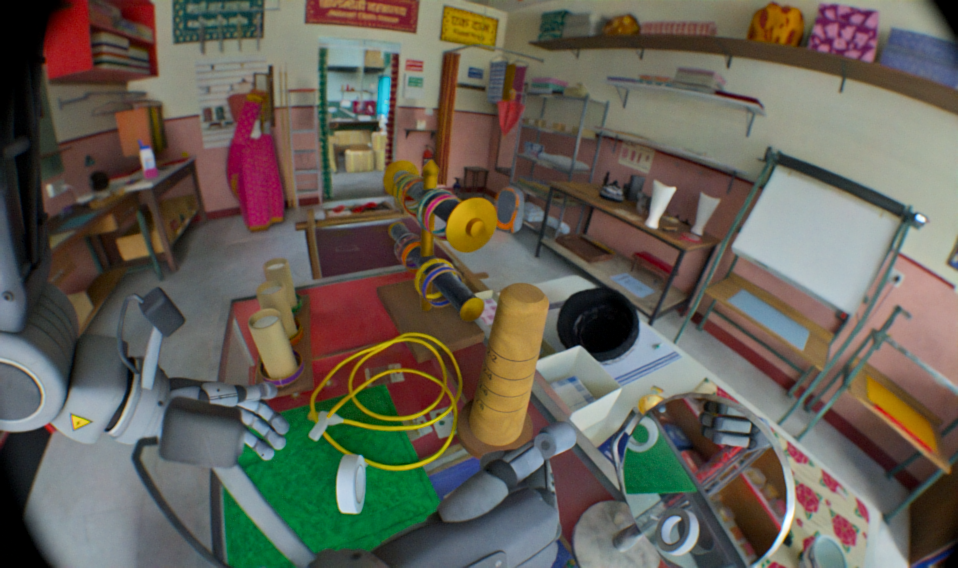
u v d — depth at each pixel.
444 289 0.456
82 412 0.095
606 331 0.803
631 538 0.249
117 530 0.560
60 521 0.447
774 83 1.458
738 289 1.901
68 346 0.096
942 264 0.834
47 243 0.084
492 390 0.324
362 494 0.286
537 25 3.117
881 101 0.939
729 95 1.574
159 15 1.552
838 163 1.271
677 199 2.346
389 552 0.095
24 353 0.063
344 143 5.389
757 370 1.953
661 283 2.518
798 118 1.405
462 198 4.490
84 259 1.314
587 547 0.271
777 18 1.112
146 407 0.135
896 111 0.884
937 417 0.834
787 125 1.480
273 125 2.844
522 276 2.685
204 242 2.463
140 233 1.871
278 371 0.383
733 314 2.105
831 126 1.244
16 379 0.058
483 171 4.309
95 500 0.591
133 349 1.255
